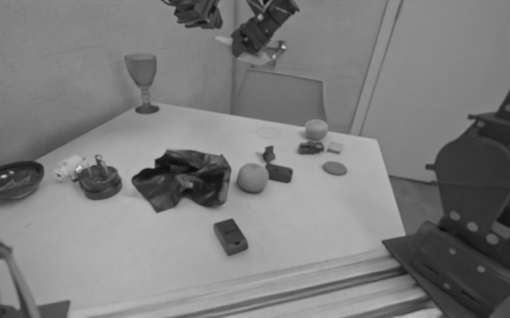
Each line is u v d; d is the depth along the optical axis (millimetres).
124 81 864
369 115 1793
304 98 1127
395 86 1667
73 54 669
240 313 329
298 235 447
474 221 299
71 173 539
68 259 384
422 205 1696
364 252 424
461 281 313
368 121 1814
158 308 307
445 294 330
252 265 393
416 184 1891
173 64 1129
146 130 745
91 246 405
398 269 375
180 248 411
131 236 426
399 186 1859
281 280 346
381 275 376
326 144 733
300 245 429
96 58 739
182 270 379
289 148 702
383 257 384
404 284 347
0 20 507
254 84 1186
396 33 1536
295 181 578
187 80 1278
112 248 404
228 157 647
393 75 1641
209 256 402
